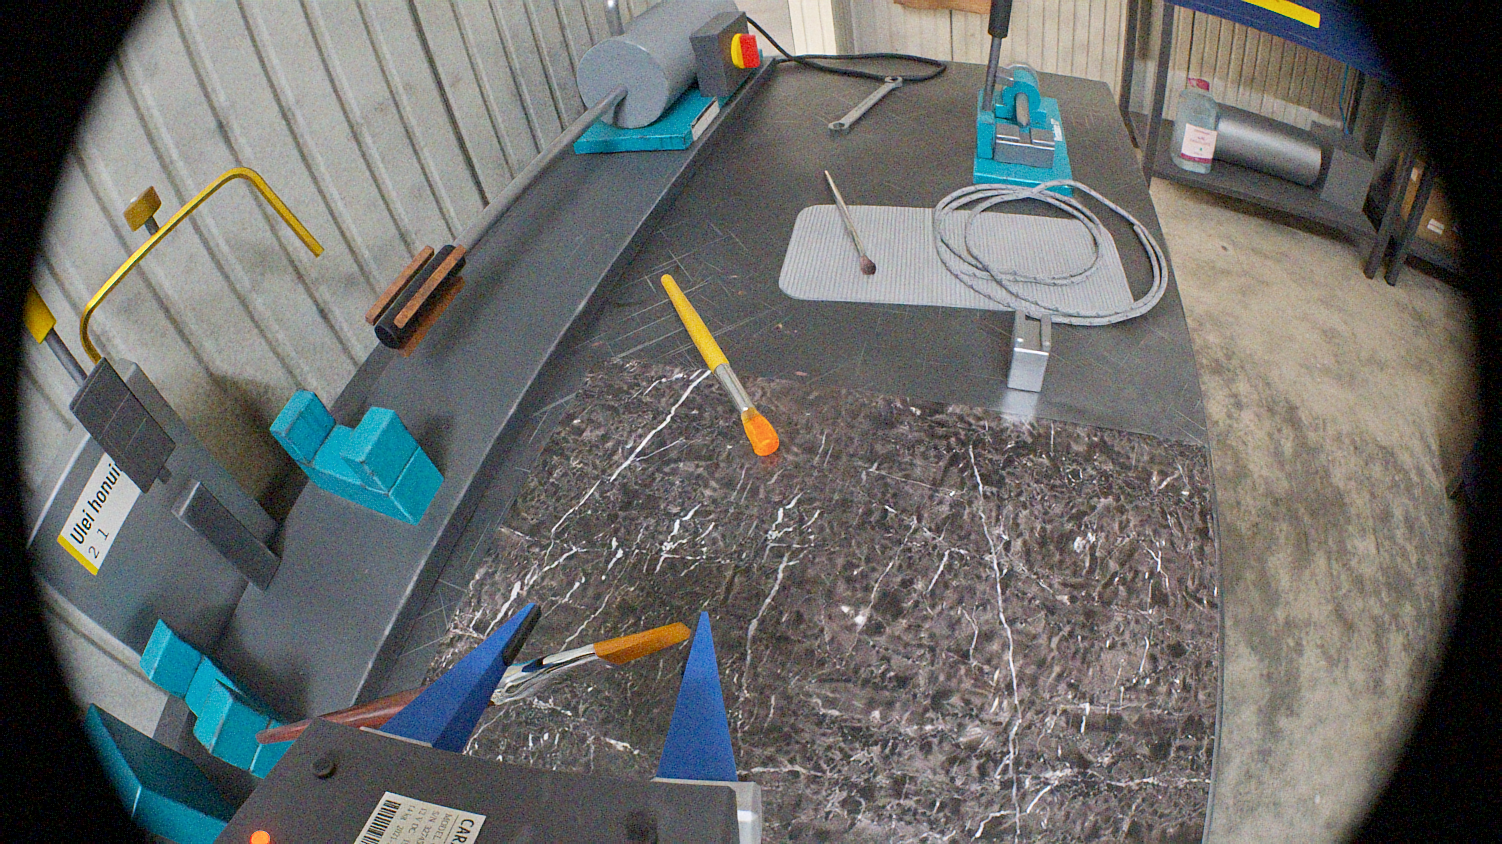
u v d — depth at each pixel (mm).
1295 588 1049
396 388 481
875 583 343
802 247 541
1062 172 561
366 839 86
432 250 452
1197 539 319
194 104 320
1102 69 2064
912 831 255
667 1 675
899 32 2274
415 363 498
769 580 354
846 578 348
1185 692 266
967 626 318
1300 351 1458
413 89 551
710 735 150
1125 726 264
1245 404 1385
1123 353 421
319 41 420
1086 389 406
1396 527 1037
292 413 377
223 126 356
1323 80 1571
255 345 442
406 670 343
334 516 404
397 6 491
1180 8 1710
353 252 534
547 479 422
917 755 280
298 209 459
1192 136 1686
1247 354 1488
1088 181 568
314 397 388
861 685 308
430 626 362
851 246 533
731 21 662
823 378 446
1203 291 1670
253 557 356
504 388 458
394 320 398
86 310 235
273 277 449
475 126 655
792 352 466
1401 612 903
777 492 390
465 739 156
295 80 411
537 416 463
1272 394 1386
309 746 107
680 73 637
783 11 3927
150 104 279
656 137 649
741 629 338
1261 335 1522
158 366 346
